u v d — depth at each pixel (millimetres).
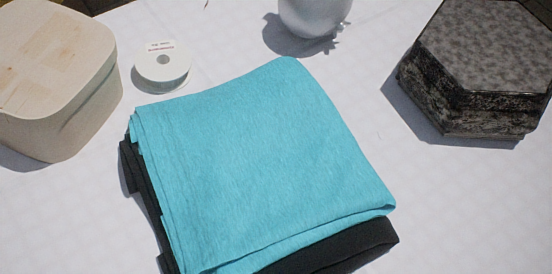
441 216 458
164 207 438
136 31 560
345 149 446
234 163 445
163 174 445
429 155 489
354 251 415
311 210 414
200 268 401
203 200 432
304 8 509
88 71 450
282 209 418
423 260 437
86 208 454
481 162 487
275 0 588
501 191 472
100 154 481
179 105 492
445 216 458
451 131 491
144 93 518
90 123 477
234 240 408
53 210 452
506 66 468
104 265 428
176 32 561
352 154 443
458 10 506
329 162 440
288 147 455
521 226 455
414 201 465
